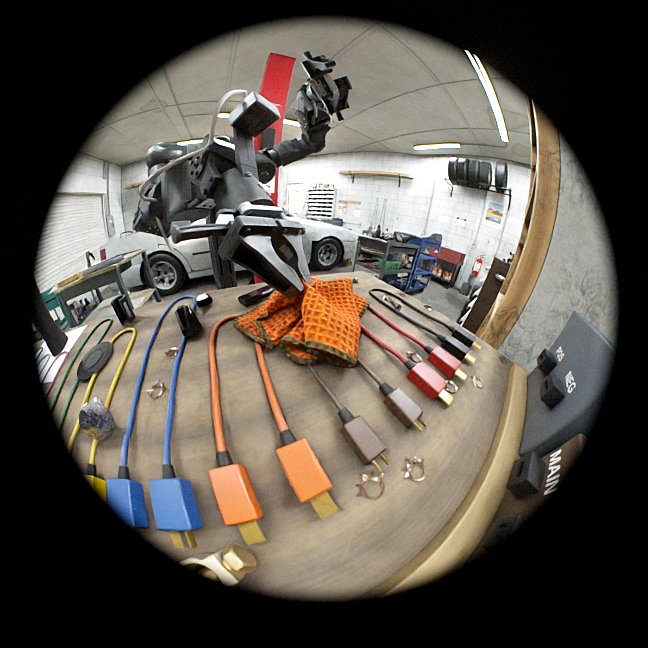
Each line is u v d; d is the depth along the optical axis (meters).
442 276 3.377
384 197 3.980
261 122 0.100
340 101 0.160
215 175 0.104
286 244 0.160
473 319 0.635
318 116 0.262
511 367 0.116
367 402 0.101
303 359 0.123
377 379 0.111
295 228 0.163
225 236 0.112
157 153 0.145
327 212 4.949
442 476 0.051
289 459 0.058
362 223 4.675
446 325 0.183
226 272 0.471
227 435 0.070
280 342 0.127
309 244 2.586
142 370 0.082
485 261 2.511
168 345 0.117
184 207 0.141
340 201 4.622
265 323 0.155
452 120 1.122
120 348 0.091
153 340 0.115
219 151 0.102
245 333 0.135
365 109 1.600
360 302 0.202
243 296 0.193
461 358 0.134
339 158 3.972
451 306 2.316
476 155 1.734
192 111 1.012
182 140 1.814
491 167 1.486
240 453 0.063
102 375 0.058
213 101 0.982
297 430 0.081
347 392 0.107
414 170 3.187
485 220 2.240
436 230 3.363
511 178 1.340
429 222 3.457
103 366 0.065
